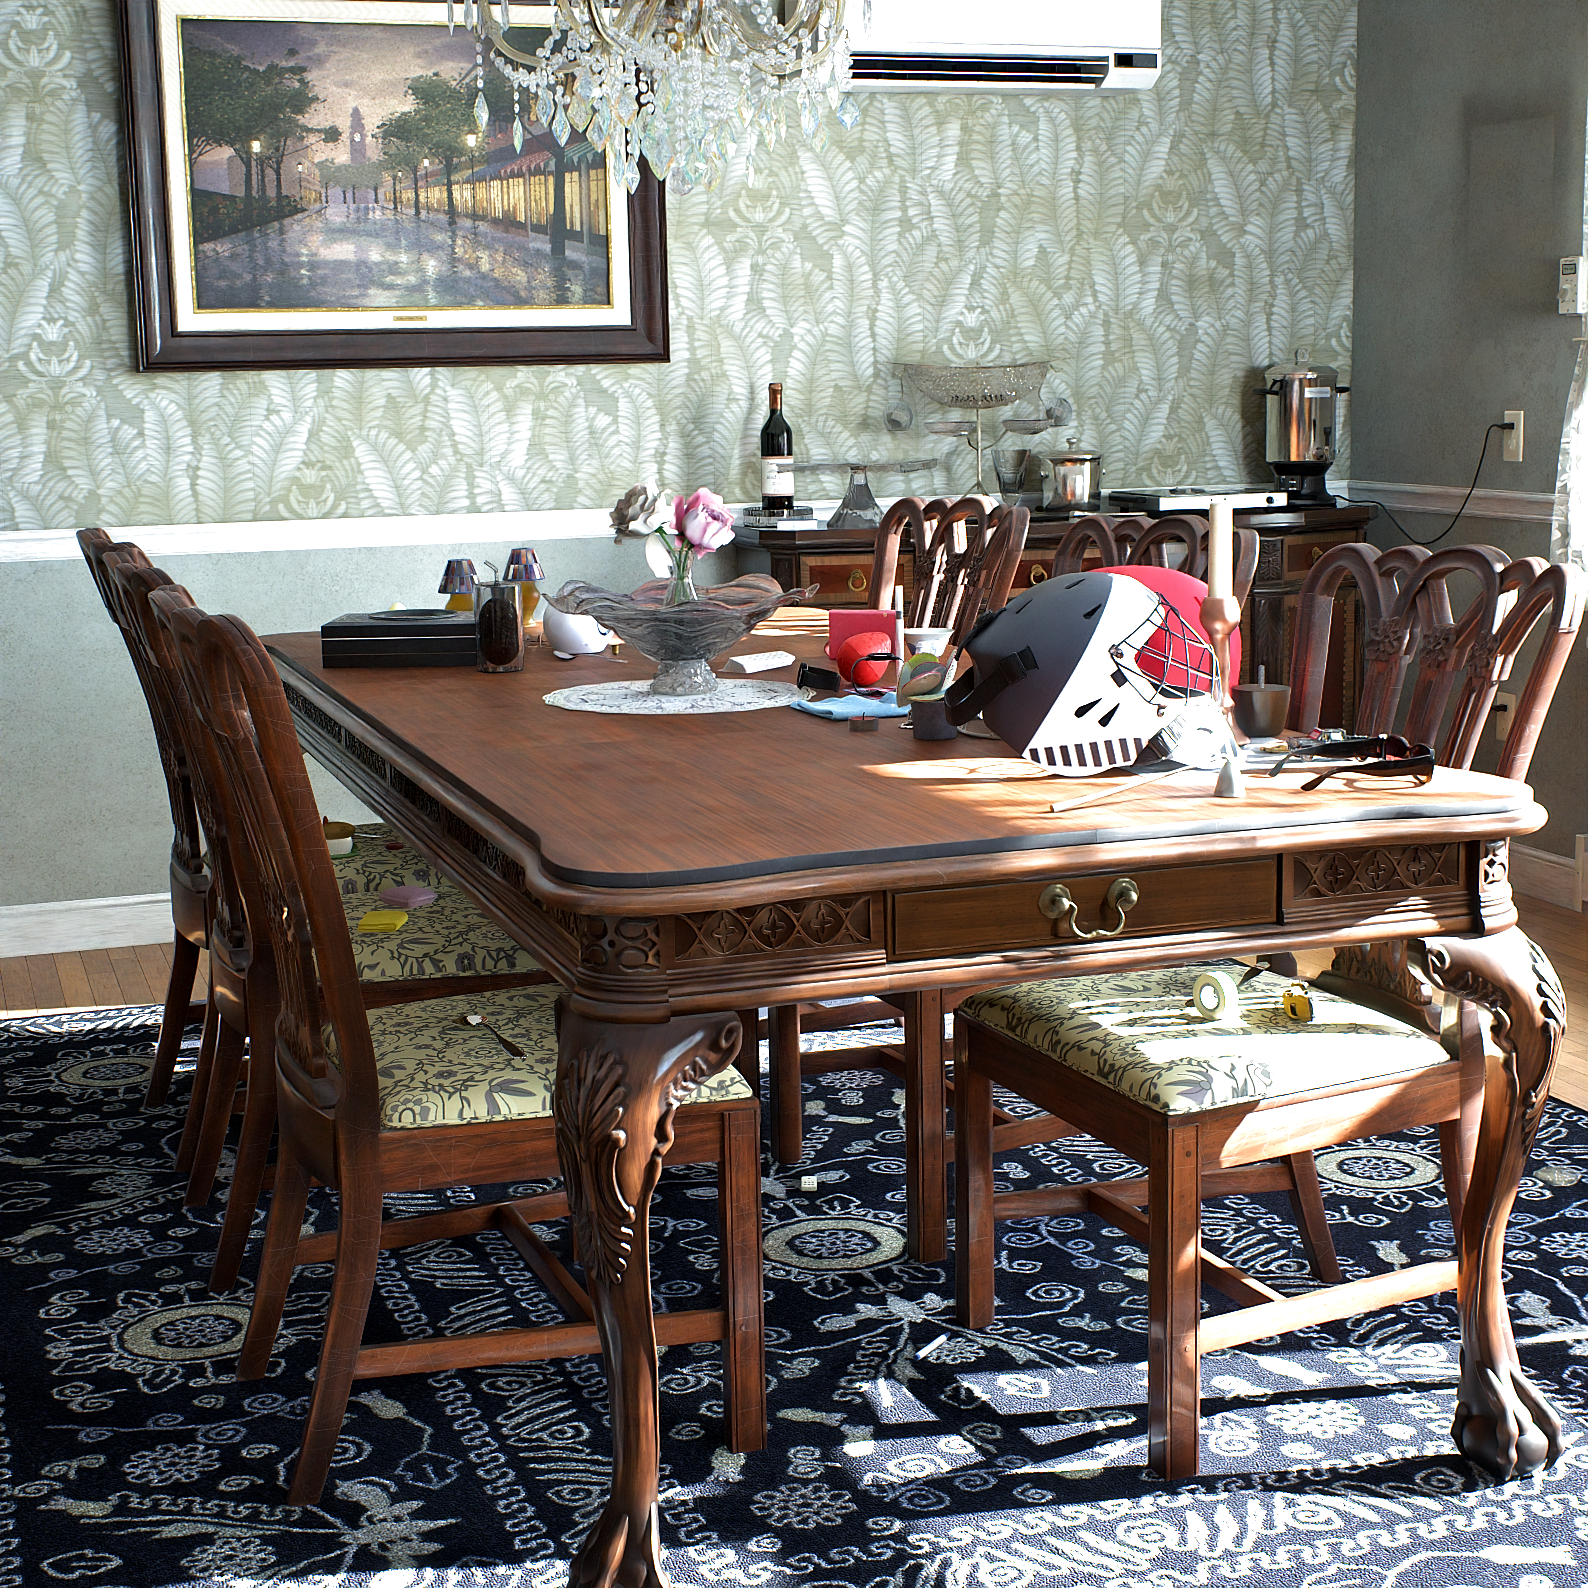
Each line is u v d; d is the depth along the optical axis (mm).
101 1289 3493
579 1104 2388
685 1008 2436
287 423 5579
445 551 5736
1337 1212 3707
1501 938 2719
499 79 5604
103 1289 3493
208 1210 3815
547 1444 2961
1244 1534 2700
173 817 4170
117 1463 2932
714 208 5824
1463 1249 2814
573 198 5698
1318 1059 2878
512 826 2692
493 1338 2847
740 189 5837
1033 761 2871
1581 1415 2985
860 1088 4389
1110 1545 2681
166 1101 4393
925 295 6024
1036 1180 3878
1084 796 2658
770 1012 3968
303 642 4470
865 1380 3129
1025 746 2869
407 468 5680
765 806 2716
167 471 5510
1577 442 5354
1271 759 2959
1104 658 2830
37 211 5343
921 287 6018
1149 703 2848
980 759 3008
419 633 4056
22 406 5391
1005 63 5957
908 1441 2949
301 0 5431
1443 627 3127
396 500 5683
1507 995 2704
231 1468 2913
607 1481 2859
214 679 2700
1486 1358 2812
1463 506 5884
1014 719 2867
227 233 5462
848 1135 4123
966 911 2531
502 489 5758
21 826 5519
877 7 5651
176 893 4119
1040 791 2776
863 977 2499
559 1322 3339
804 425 5973
